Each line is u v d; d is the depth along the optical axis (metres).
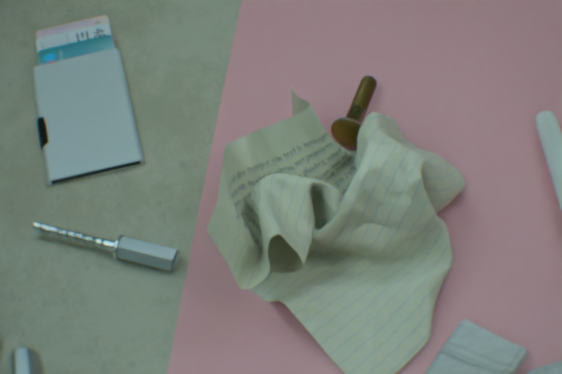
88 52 0.706
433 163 0.608
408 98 0.679
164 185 0.642
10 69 0.705
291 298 0.578
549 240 0.610
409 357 0.563
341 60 0.701
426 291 0.574
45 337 0.580
